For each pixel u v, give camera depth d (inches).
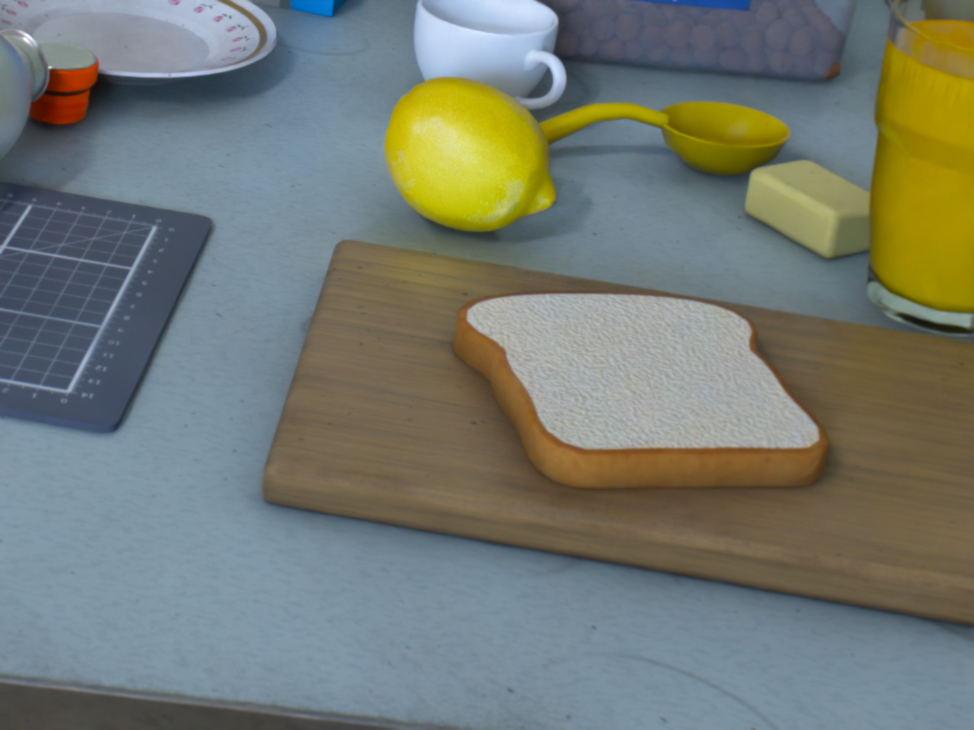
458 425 30.54
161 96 41.83
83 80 39.48
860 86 46.96
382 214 38.15
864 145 43.85
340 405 30.65
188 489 29.44
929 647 28.12
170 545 28.19
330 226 37.46
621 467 29.38
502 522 28.88
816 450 30.02
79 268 34.66
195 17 44.87
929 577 28.49
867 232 38.83
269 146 40.26
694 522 28.96
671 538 28.70
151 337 32.89
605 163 41.42
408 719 25.54
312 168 39.59
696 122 42.31
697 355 32.15
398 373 31.69
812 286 37.56
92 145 39.36
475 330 32.04
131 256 35.26
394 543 28.84
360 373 31.55
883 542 29.06
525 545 28.96
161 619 26.72
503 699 26.09
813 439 30.28
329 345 32.21
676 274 37.35
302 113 41.89
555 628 27.53
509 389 30.80
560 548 28.90
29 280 34.09
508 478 29.41
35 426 30.43
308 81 43.43
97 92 41.63
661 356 31.99
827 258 38.69
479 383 31.70
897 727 26.50
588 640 27.38
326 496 29.07
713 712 26.34
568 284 35.01
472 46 41.74
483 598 27.94
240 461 30.24
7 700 25.34
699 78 46.23
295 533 28.78
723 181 41.30
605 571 28.83
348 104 42.58
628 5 47.05
